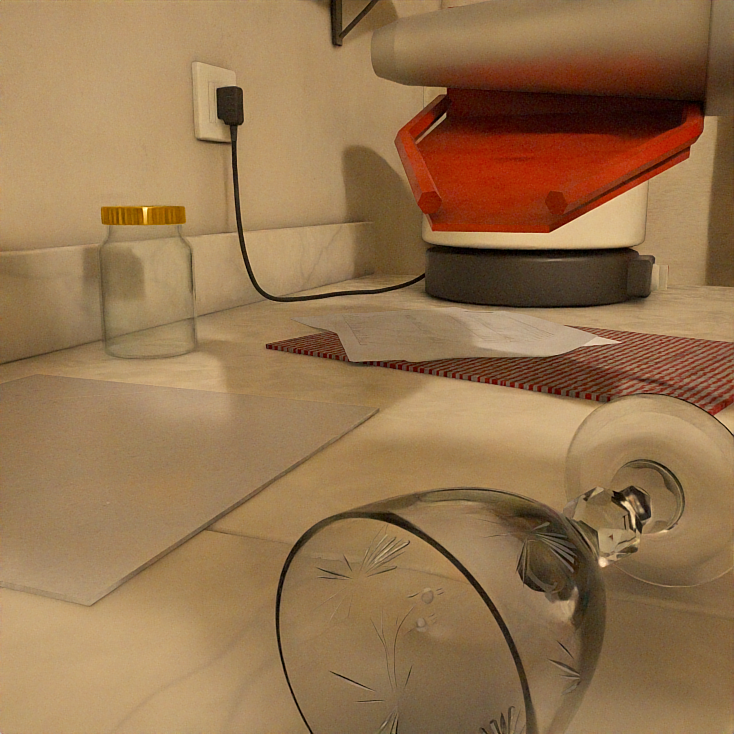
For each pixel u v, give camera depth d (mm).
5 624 268
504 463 427
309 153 1220
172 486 388
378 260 1517
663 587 293
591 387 578
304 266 1182
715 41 352
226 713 222
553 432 483
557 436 475
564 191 302
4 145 688
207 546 327
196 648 254
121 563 307
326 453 444
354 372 646
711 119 1609
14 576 296
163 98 884
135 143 846
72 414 515
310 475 410
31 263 696
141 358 693
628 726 216
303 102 1190
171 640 258
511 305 1011
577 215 317
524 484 396
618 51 377
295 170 1182
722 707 224
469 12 408
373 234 1424
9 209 698
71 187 765
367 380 618
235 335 816
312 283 1211
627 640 258
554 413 525
